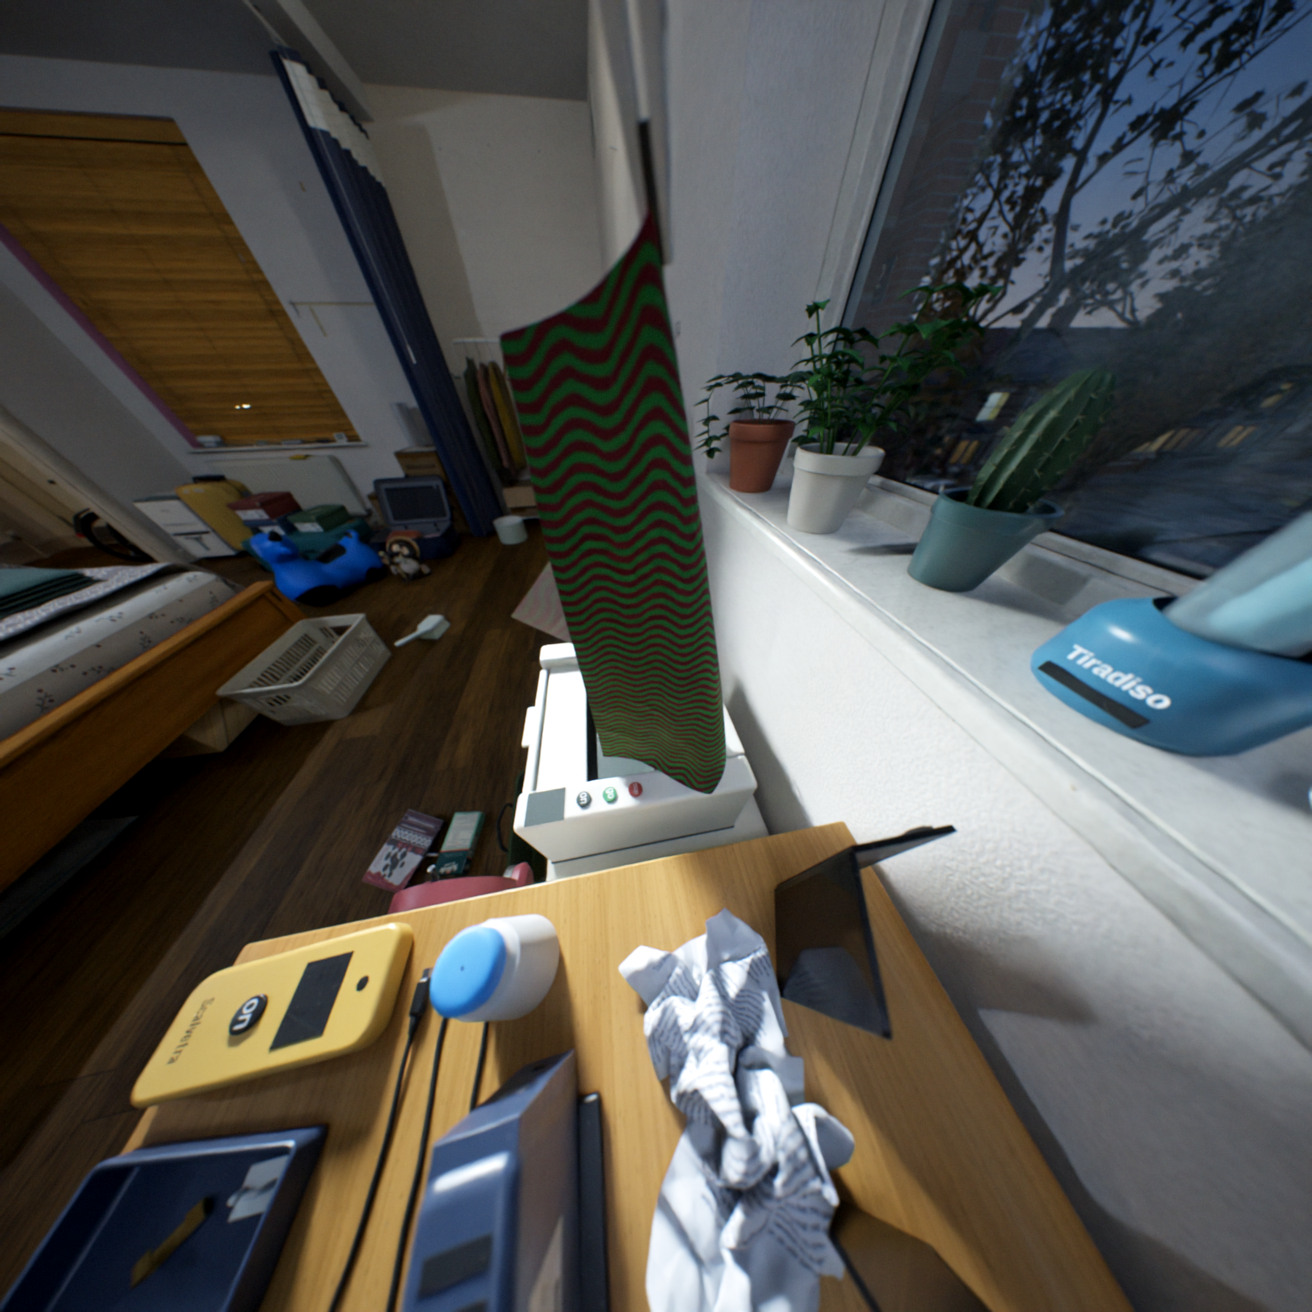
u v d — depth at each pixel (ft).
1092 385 0.641
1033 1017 0.652
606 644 0.871
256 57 4.941
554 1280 0.424
